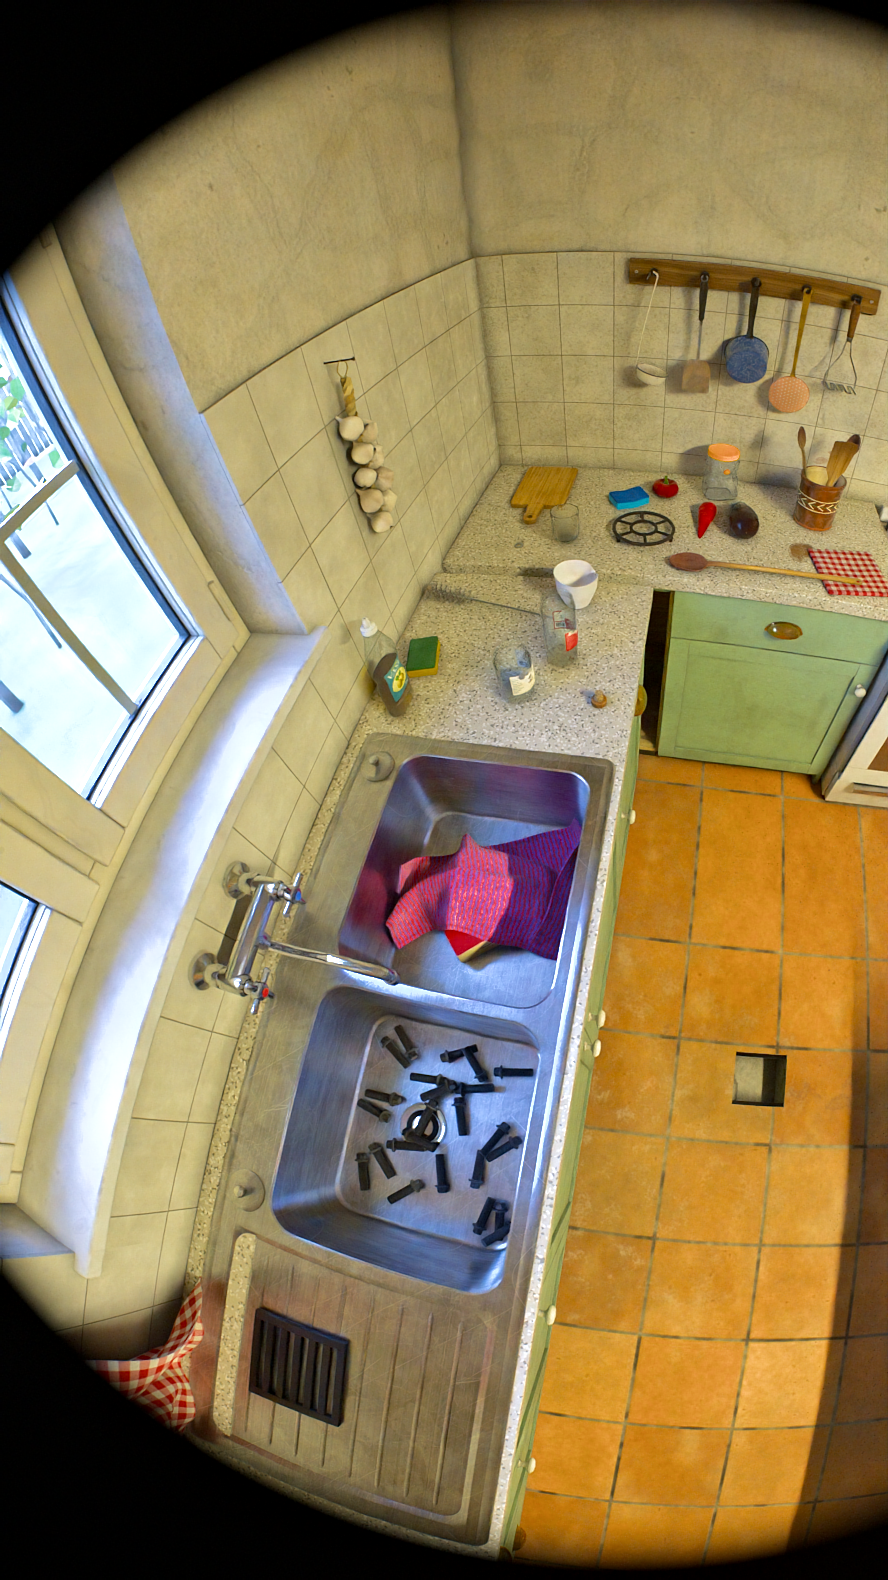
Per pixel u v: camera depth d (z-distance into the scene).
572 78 0.689
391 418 0.972
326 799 0.985
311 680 0.902
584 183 0.925
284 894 0.725
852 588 1.313
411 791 1.080
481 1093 0.895
